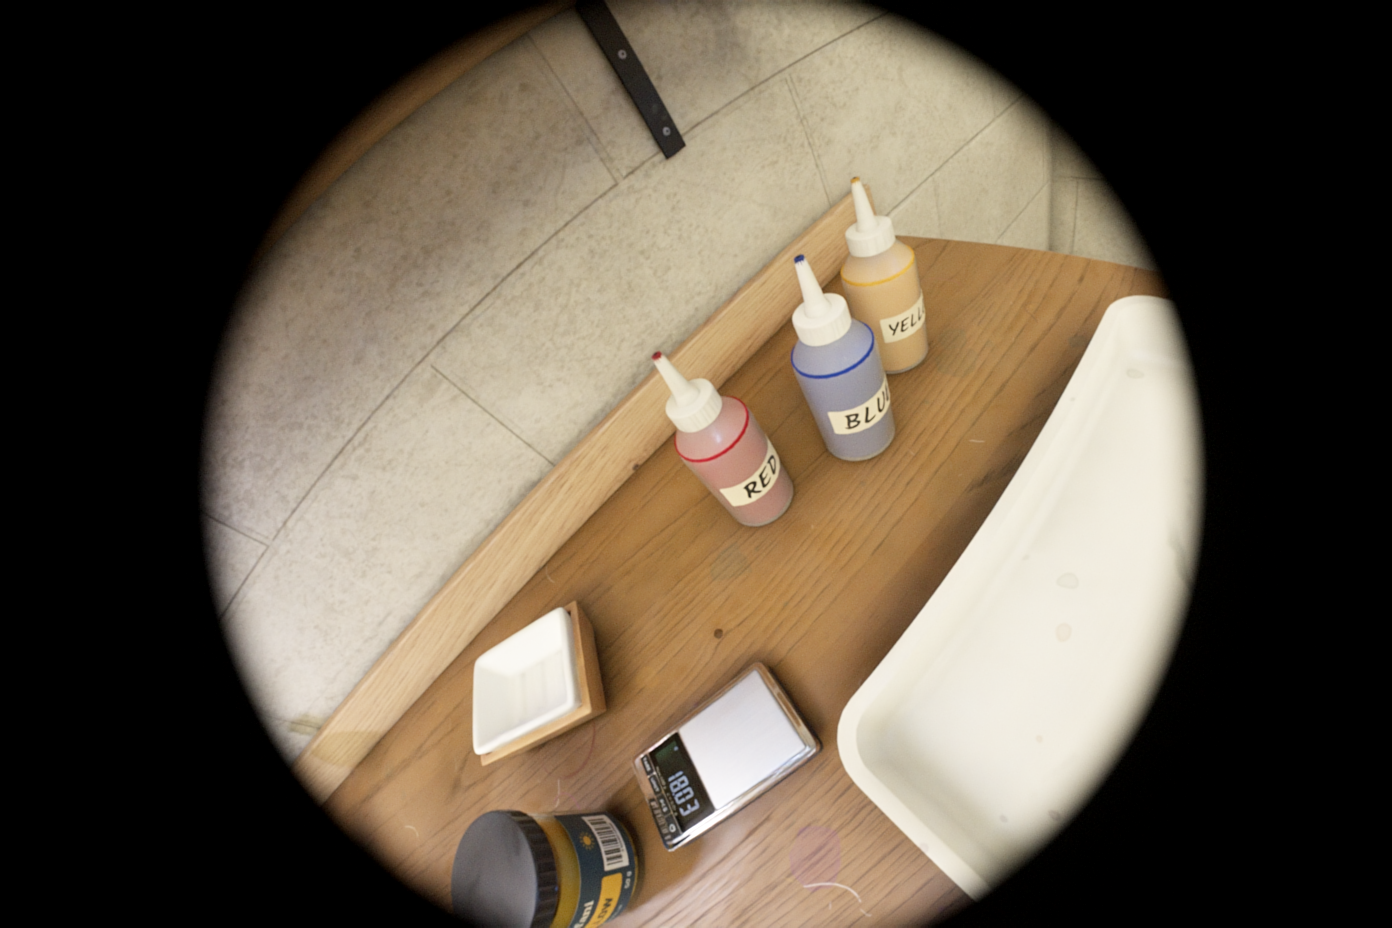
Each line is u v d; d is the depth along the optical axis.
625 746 0.275
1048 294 0.305
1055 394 0.258
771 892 0.182
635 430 0.423
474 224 0.274
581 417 0.401
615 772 0.266
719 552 0.333
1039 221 0.745
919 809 0.153
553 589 0.408
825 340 0.238
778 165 0.382
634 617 0.338
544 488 0.395
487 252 0.288
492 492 0.384
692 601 0.319
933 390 0.315
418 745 0.377
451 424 0.334
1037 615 0.194
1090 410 0.228
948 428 0.290
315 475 0.285
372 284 0.254
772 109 0.348
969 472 0.264
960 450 0.276
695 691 0.275
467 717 0.366
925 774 0.181
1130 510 0.193
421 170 0.237
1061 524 0.211
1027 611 0.198
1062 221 0.755
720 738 0.229
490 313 0.311
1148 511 0.186
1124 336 0.228
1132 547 0.183
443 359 0.307
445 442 0.338
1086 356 0.216
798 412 0.377
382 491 0.323
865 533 0.279
